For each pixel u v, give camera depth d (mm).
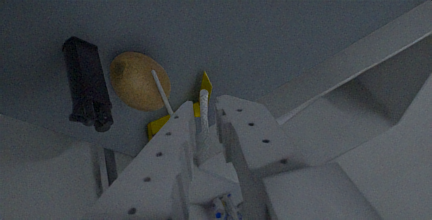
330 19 303
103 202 67
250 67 316
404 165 885
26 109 235
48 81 221
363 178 911
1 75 201
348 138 915
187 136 89
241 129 89
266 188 55
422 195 842
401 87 720
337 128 935
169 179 73
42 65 207
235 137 91
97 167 432
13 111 231
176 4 210
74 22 190
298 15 277
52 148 371
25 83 214
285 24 280
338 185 55
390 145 918
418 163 874
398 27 431
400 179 875
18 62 197
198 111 323
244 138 85
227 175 616
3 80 204
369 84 889
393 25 435
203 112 98
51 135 381
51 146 371
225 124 93
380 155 918
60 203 337
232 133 93
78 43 197
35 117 247
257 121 92
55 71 216
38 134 362
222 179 598
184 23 228
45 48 197
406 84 689
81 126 282
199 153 121
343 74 433
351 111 938
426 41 535
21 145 331
